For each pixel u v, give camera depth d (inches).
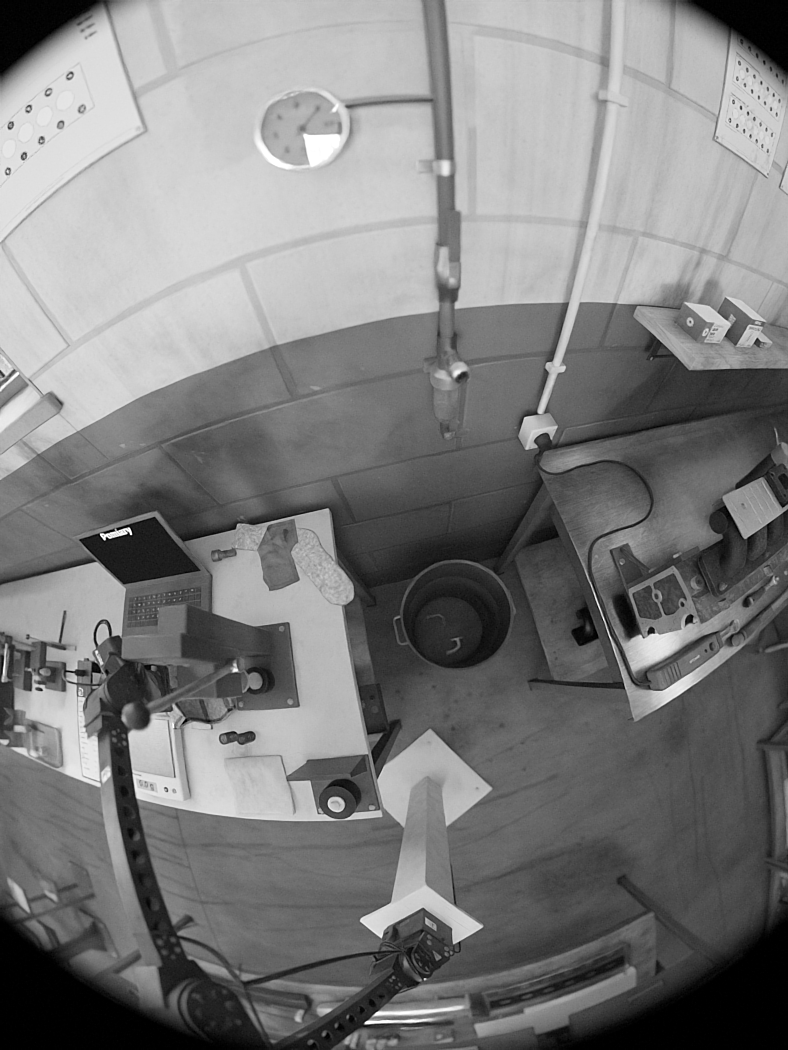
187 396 17.48
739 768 28.23
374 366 19.34
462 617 57.36
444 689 51.01
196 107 4.99
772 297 14.48
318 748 20.18
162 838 33.50
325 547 29.15
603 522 28.20
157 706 9.39
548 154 8.83
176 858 31.15
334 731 20.88
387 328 17.13
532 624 55.05
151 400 16.73
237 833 36.68
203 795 17.55
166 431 19.23
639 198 10.17
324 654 24.21
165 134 5.45
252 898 27.98
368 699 43.99
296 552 28.79
